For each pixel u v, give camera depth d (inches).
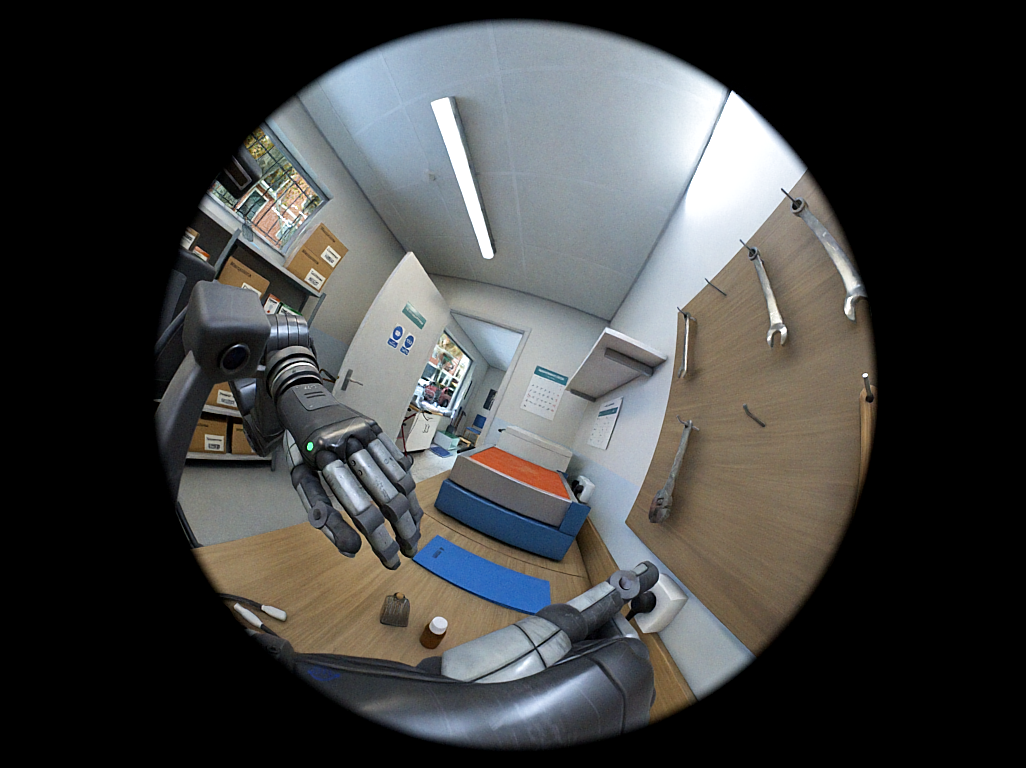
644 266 39.11
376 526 3.13
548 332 71.53
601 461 31.68
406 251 70.15
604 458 30.95
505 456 30.47
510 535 17.84
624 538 14.53
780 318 3.73
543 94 8.85
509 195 34.90
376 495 3.73
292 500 25.94
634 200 24.28
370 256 55.33
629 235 33.22
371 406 53.24
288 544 4.26
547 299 74.41
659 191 19.34
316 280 32.01
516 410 67.06
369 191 35.32
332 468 3.10
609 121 10.77
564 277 58.54
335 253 33.57
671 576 6.59
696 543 6.25
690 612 3.30
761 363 5.91
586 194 28.20
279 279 25.69
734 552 3.45
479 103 11.58
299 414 3.38
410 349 63.62
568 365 68.25
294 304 34.46
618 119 9.75
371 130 13.40
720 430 8.67
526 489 19.17
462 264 70.86
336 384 38.19
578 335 70.10
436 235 56.53
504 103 11.51
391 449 5.51
